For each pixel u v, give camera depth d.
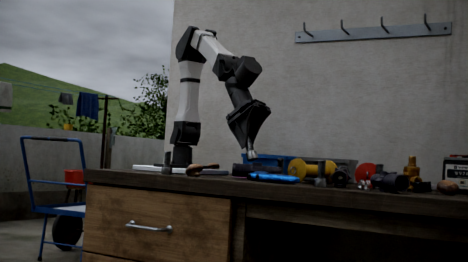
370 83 1.814
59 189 7.215
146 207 1.514
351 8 1.864
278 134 1.965
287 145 1.945
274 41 1.998
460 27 1.688
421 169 1.716
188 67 1.752
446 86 1.696
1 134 6.430
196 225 1.430
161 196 1.491
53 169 7.117
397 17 1.785
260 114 1.490
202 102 2.133
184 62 1.757
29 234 5.680
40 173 6.938
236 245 1.393
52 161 7.099
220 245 1.391
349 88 1.848
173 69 2.213
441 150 1.691
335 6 1.893
